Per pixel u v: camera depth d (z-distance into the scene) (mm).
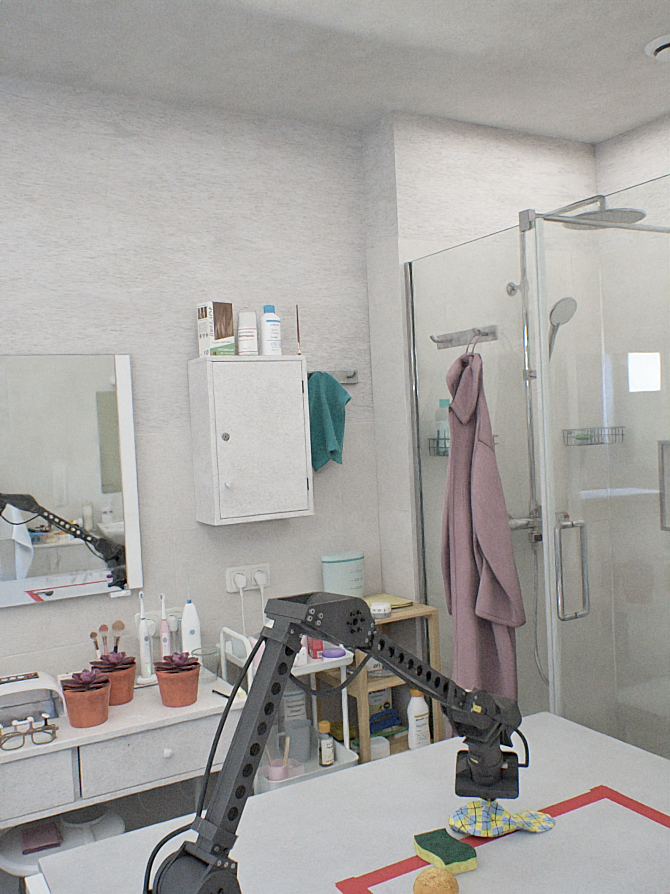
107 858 1492
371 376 2894
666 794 1632
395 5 2012
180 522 2544
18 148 2314
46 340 2355
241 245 2649
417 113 2735
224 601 2617
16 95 2311
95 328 2422
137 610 2479
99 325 2428
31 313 2334
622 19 2143
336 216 2821
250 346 2540
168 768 2098
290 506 2544
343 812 1623
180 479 2543
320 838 1526
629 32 2220
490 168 2895
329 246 2808
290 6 1992
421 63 2350
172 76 2354
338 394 2708
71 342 2389
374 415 2883
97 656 2335
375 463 2894
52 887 1406
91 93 2412
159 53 2206
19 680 2139
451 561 2319
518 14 2088
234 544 2633
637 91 2639
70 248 2386
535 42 2252
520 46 2272
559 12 2088
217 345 2491
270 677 1093
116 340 2453
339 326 2829
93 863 1478
